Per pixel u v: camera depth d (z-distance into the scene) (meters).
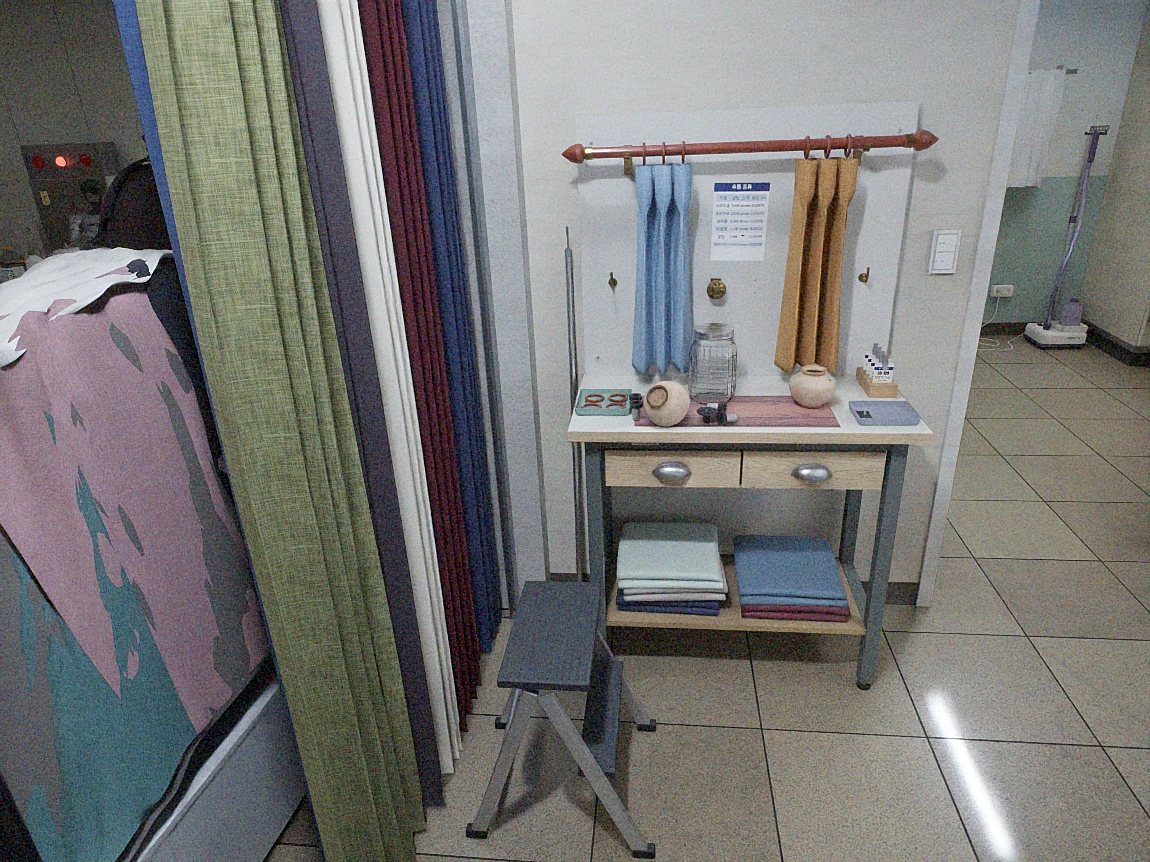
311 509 1.145
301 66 1.186
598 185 2.042
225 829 1.590
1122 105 4.534
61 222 5.920
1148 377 4.323
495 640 2.449
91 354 1.280
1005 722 2.043
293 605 1.205
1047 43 4.448
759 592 2.133
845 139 1.842
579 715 2.134
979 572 2.674
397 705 1.638
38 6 5.492
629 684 2.029
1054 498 3.122
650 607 2.189
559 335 2.276
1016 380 4.370
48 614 1.290
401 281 1.582
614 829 1.795
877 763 1.937
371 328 1.463
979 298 2.084
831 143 1.845
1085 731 2.003
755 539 2.351
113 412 1.317
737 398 2.048
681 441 1.872
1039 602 2.505
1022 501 3.112
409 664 1.680
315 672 1.263
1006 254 4.952
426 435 1.717
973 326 2.117
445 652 1.885
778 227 2.034
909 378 2.211
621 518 2.514
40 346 1.213
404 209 1.584
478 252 2.077
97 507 1.300
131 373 1.361
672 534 2.313
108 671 1.334
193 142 0.957
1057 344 4.808
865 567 2.487
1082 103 4.553
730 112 1.932
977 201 1.995
